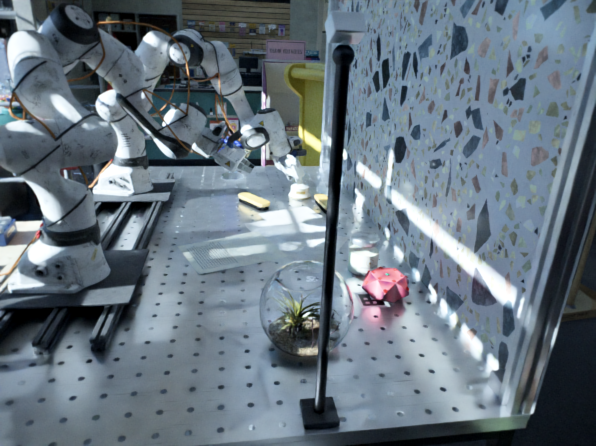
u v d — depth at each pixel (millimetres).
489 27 896
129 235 1469
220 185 2025
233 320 1037
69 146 979
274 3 6984
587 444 1758
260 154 5611
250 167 1501
